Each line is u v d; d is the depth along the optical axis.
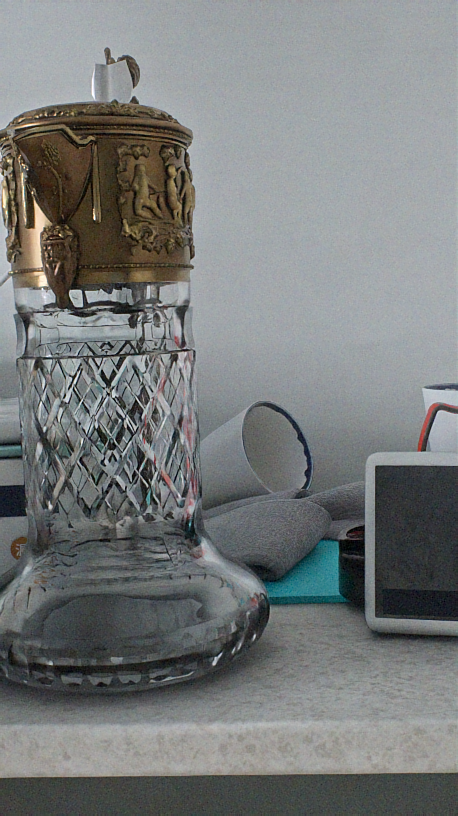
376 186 0.795
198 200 0.804
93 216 0.403
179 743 0.383
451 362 0.806
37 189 0.394
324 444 0.820
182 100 0.797
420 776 0.736
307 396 0.816
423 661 0.440
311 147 0.794
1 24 0.799
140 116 0.412
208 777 0.748
